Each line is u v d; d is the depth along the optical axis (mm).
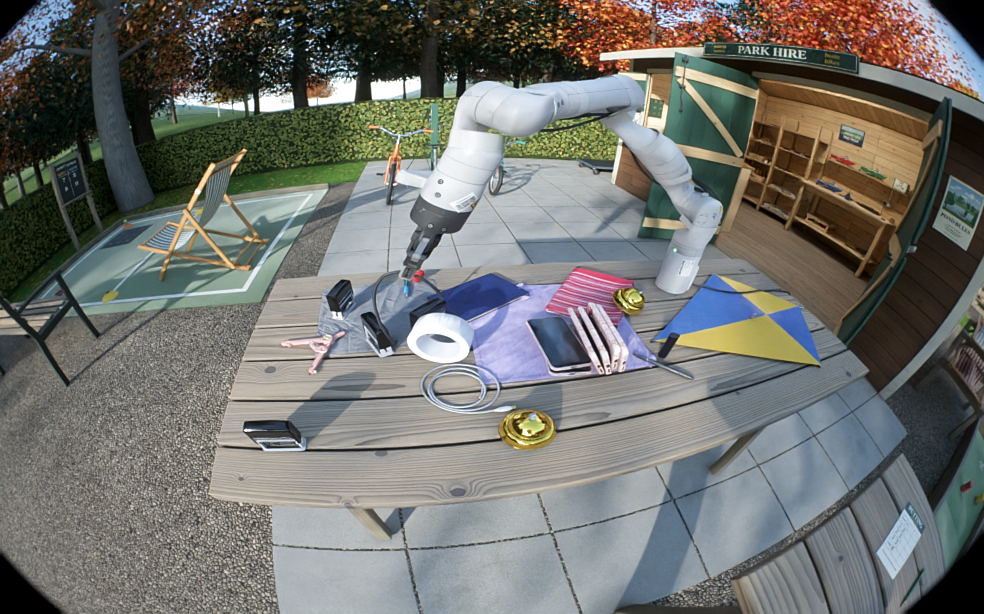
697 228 781
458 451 516
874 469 866
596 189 4283
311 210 3335
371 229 2922
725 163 2411
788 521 798
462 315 800
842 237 3264
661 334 770
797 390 602
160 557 554
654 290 942
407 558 827
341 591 666
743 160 2417
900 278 1204
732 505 941
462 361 693
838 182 3086
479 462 499
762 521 837
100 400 1127
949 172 632
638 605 594
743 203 4681
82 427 940
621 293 837
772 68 1627
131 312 1792
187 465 986
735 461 1129
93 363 1329
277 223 3054
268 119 4427
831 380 615
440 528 945
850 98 1967
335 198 3674
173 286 2084
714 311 851
